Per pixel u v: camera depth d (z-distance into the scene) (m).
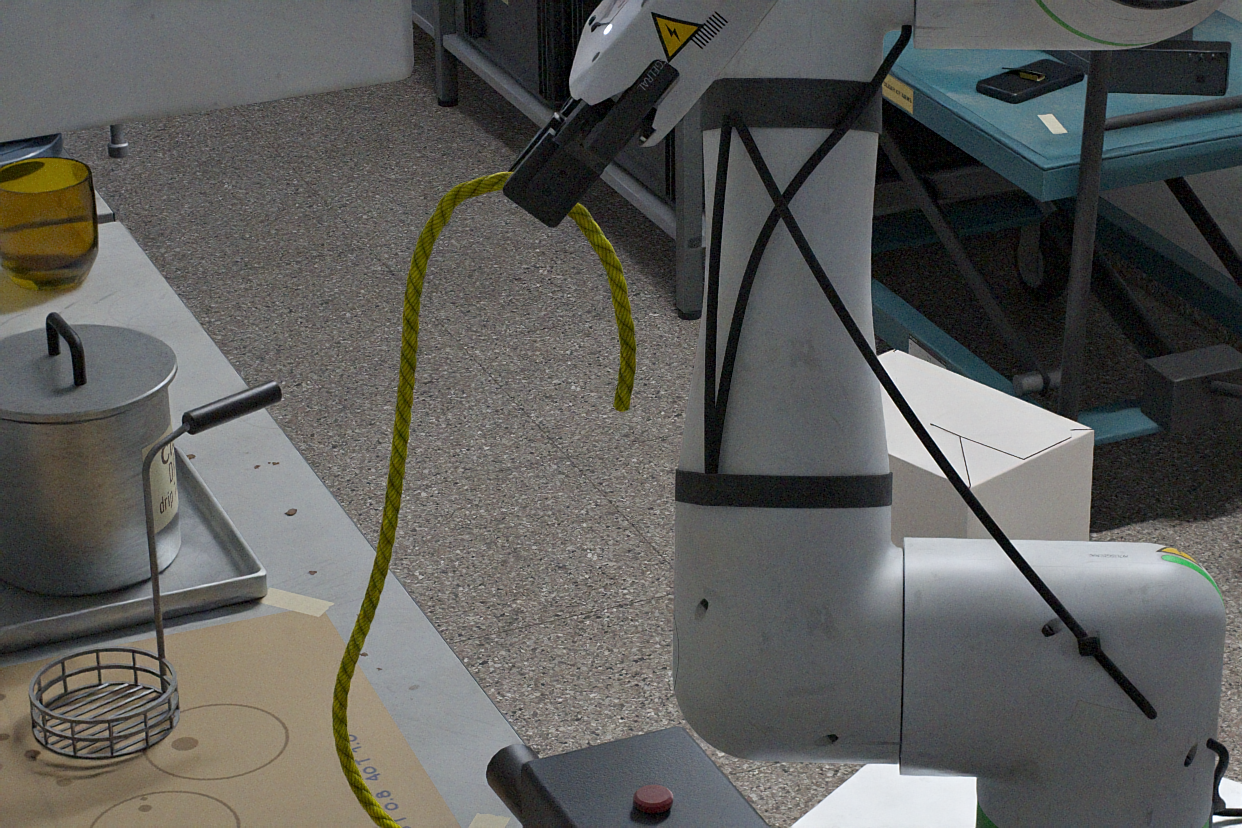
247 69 0.357
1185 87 3.786
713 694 1.738
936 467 3.446
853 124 1.727
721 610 1.730
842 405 1.730
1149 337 3.898
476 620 3.712
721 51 1.378
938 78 3.857
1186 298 4.188
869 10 1.738
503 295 4.598
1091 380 4.301
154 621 1.883
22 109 0.348
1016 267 4.569
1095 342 4.416
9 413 1.846
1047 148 3.631
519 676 3.591
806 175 1.719
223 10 0.353
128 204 4.950
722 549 1.729
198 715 1.781
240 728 1.767
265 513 2.010
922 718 1.714
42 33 0.346
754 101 1.725
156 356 1.915
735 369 1.734
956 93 3.806
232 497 2.032
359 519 3.953
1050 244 4.474
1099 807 1.730
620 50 1.380
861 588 1.729
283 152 5.152
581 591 3.773
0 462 1.877
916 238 4.379
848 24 1.729
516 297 4.591
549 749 3.446
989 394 3.613
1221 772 1.793
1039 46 1.753
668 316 4.520
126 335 1.944
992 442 3.510
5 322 2.295
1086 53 3.849
